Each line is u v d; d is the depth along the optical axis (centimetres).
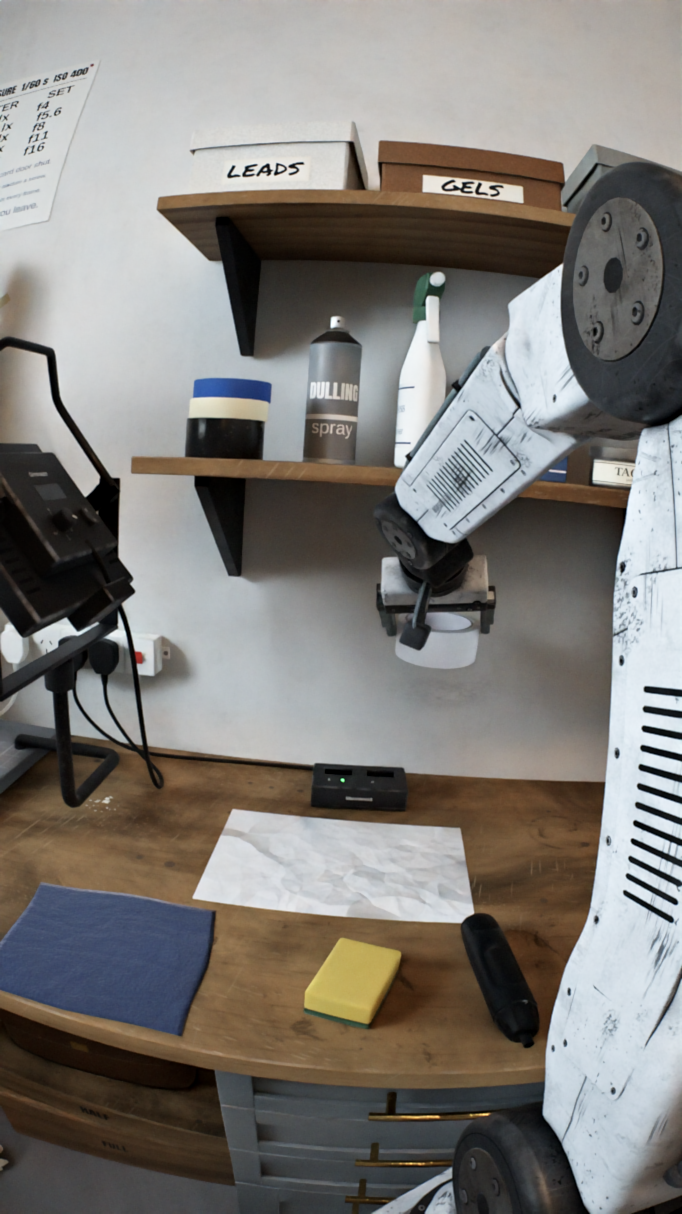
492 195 65.8
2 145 86.4
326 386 81.5
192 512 97.8
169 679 103.2
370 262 88.5
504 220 65.0
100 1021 45.8
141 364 94.0
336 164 66.3
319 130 64.9
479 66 78.4
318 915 66.1
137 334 93.1
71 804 74.7
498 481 44.3
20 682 61.1
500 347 35.6
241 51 80.6
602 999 20.3
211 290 91.0
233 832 81.6
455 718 100.6
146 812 84.4
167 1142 80.9
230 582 99.4
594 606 95.6
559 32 74.3
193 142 66.6
